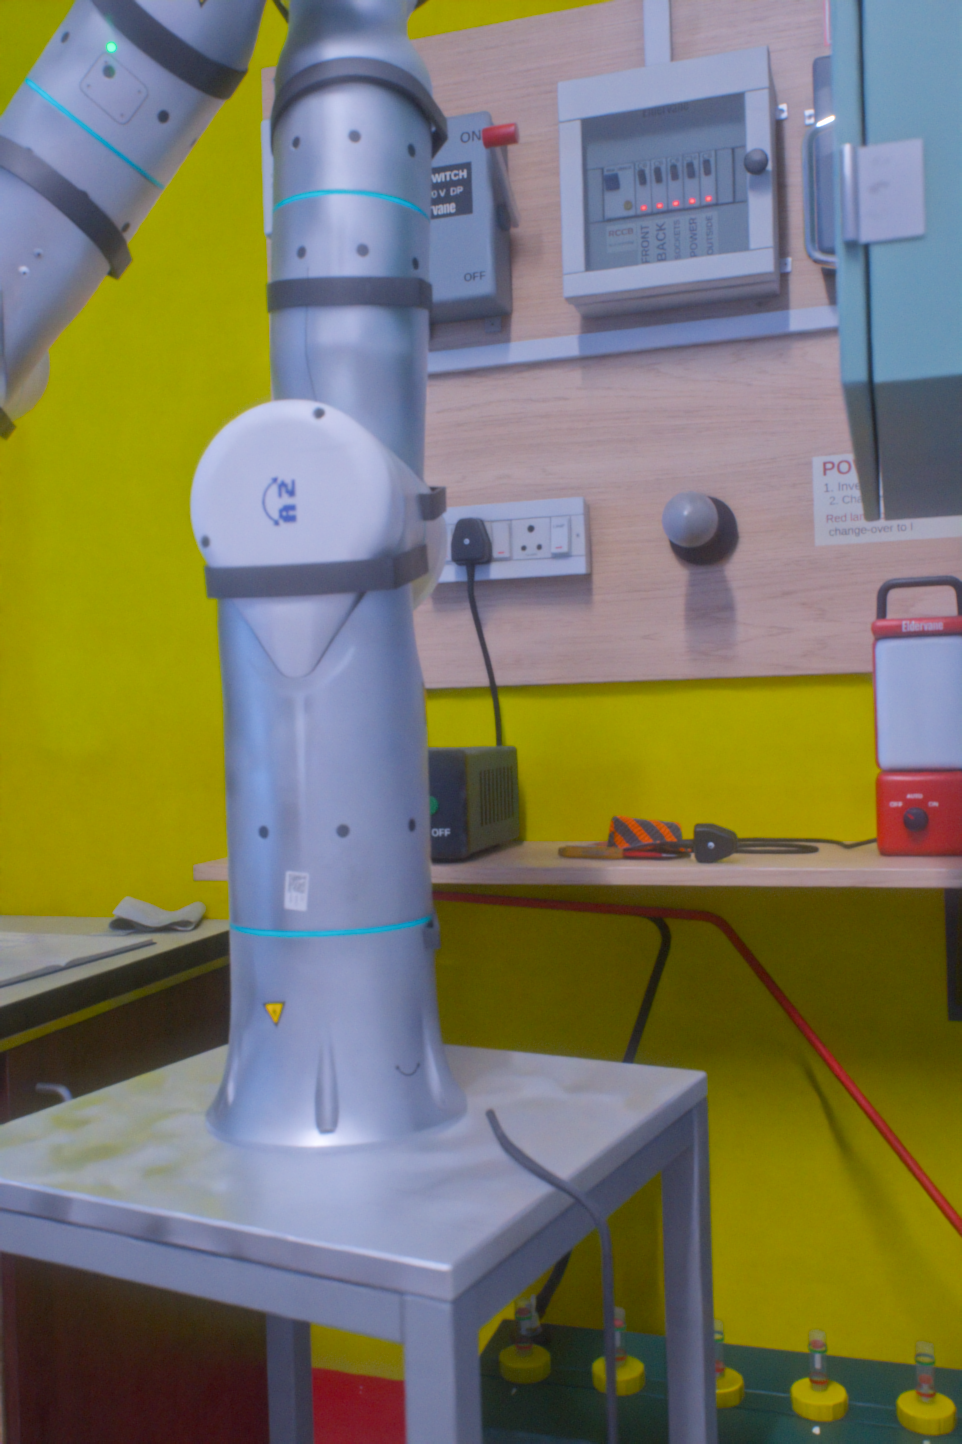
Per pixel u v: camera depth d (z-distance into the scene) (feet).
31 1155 2.486
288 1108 2.483
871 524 4.891
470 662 5.363
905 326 1.854
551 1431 3.467
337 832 2.502
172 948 5.007
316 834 2.497
